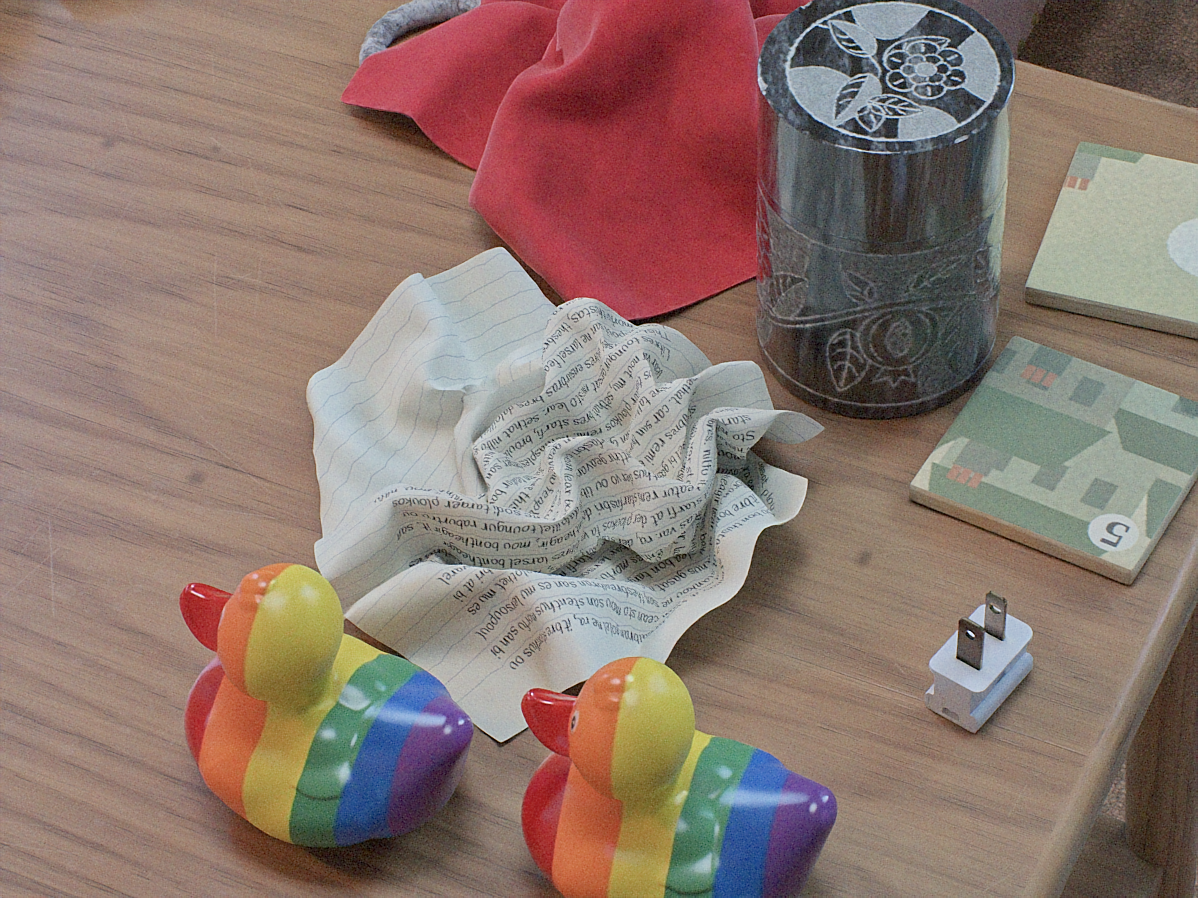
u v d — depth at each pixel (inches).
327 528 41.05
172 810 38.49
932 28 40.55
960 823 38.07
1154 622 39.94
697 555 40.77
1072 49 78.00
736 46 43.26
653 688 35.56
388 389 42.39
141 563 40.96
